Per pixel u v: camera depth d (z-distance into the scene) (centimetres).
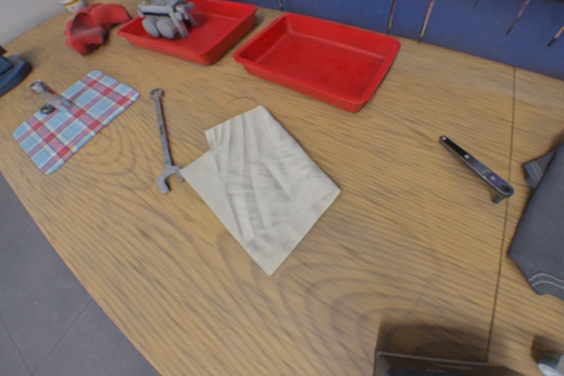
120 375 83.5
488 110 33.3
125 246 25.6
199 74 42.9
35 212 28.6
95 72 46.2
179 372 18.8
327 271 23.0
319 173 27.7
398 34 45.0
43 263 110.5
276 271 23.3
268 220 26.1
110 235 26.4
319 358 19.0
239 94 38.9
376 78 33.0
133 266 24.3
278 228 25.7
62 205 29.1
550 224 22.6
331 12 48.5
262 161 30.7
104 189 30.1
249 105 37.2
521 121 31.8
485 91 35.5
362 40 41.0
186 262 24.3
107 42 53.8
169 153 32.3
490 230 23.9
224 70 43.0
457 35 39.5
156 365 19.1
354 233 25.0
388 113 34.3
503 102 34.0
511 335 18.6
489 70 38.3
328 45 44.5
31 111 41.2
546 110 32.6
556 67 34.8
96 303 99.3
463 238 23.7
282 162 30.3
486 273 21.7
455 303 20.5
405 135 31.8
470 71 38.4
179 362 19.2
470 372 14.4
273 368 18.8
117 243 25.8
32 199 29.8
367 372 18.2
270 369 18.7
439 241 23.8
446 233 24.2
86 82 44.4
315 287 22.3
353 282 22.3
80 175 31.7
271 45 45.1
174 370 18.9
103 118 37.8
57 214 28.3
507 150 29.3
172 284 23.1
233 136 33.5
